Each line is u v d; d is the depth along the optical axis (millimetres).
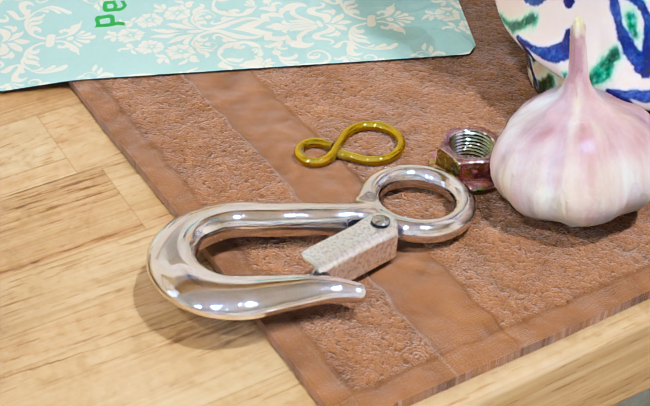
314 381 401
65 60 536
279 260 444
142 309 432
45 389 404
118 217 468
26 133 507
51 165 491
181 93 521
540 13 477
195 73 532
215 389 404
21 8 563
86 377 408
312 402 400
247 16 565
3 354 415
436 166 480
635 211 466
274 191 473
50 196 477
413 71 535
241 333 423
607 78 461
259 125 505
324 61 537
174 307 432
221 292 404
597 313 426
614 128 434
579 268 442
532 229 458
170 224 432
